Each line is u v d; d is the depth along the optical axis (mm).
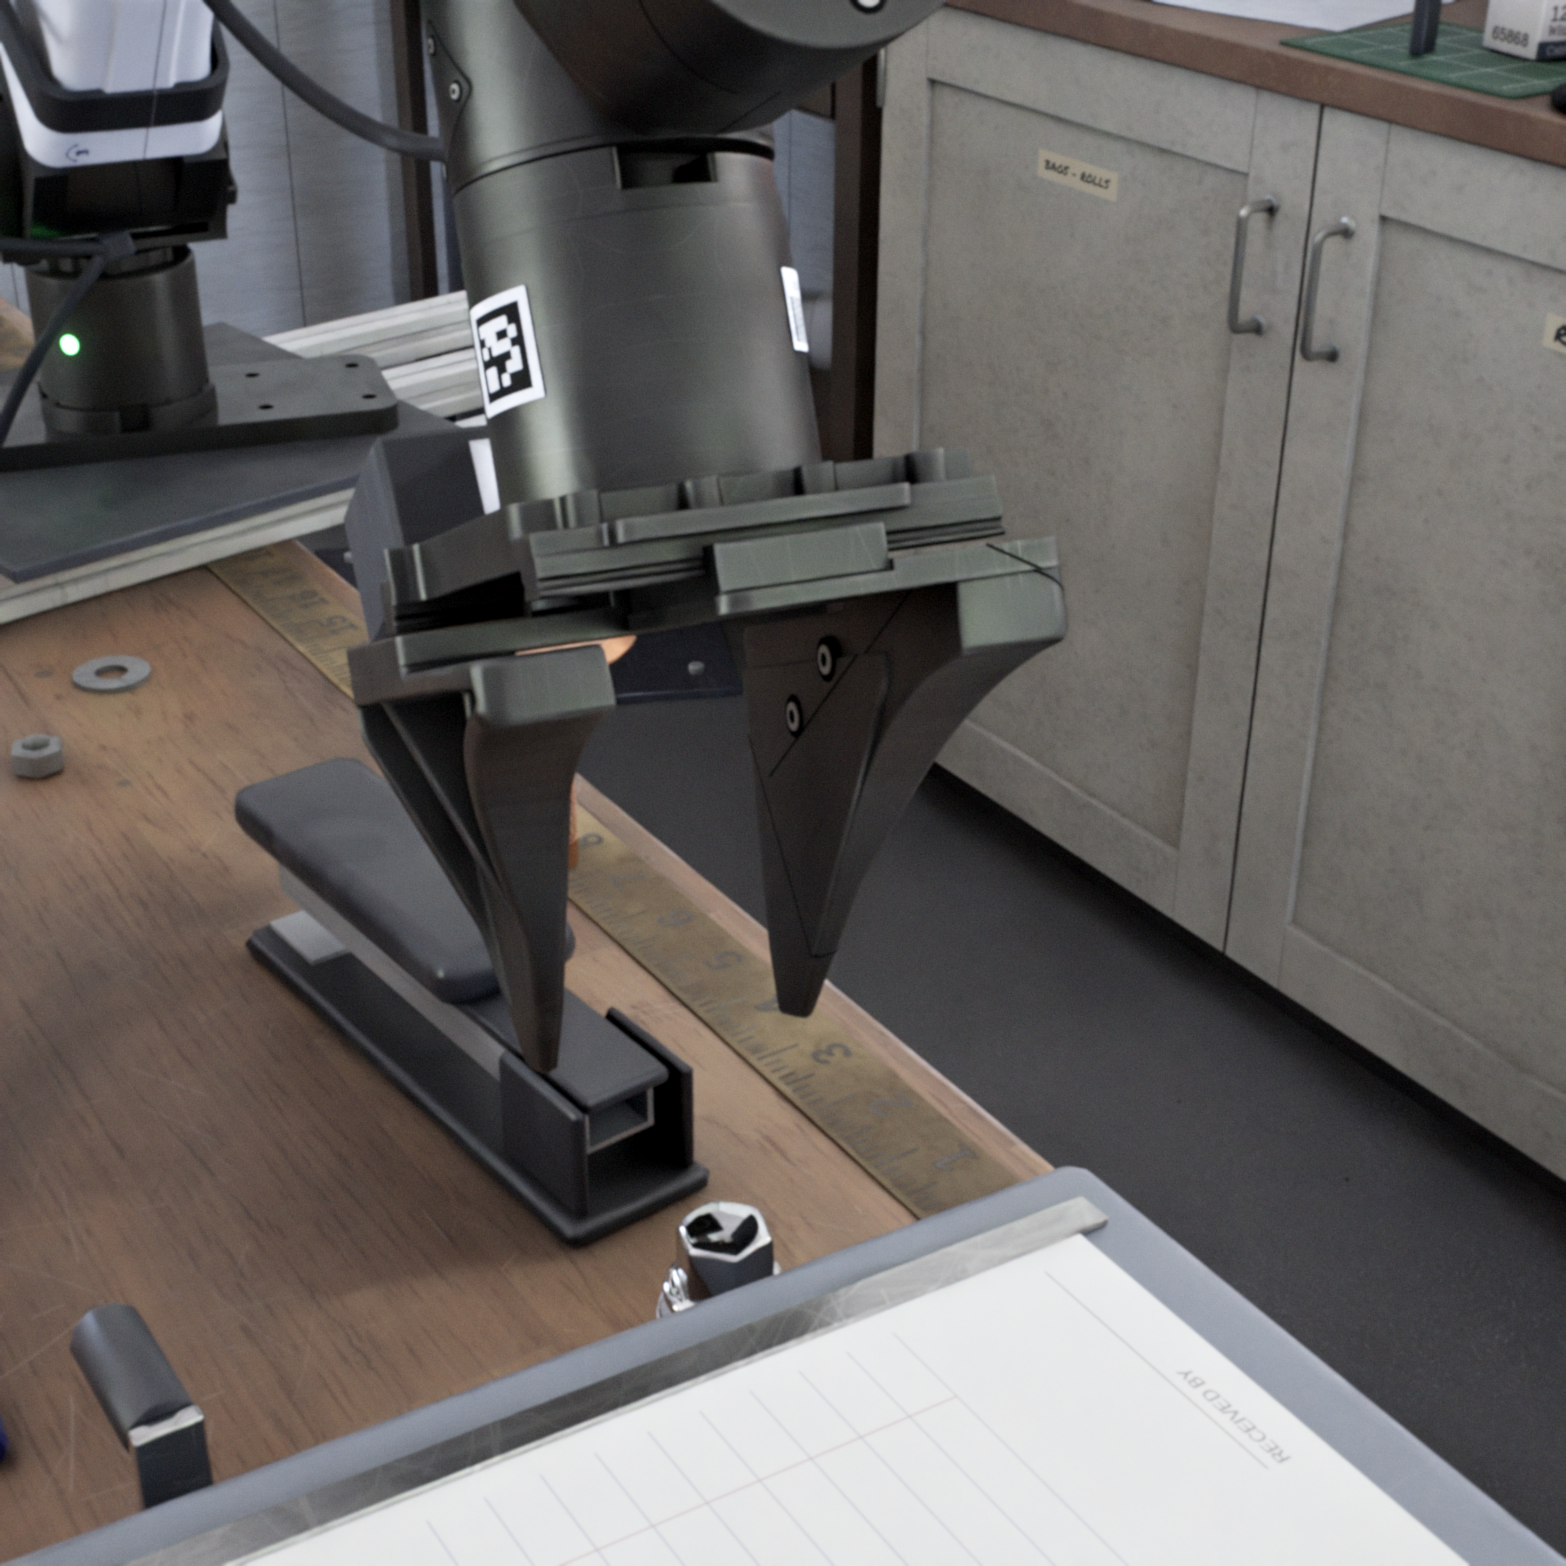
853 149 2356
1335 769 1994
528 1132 520
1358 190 1793
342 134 3304
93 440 865
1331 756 1994
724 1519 358
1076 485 2193
